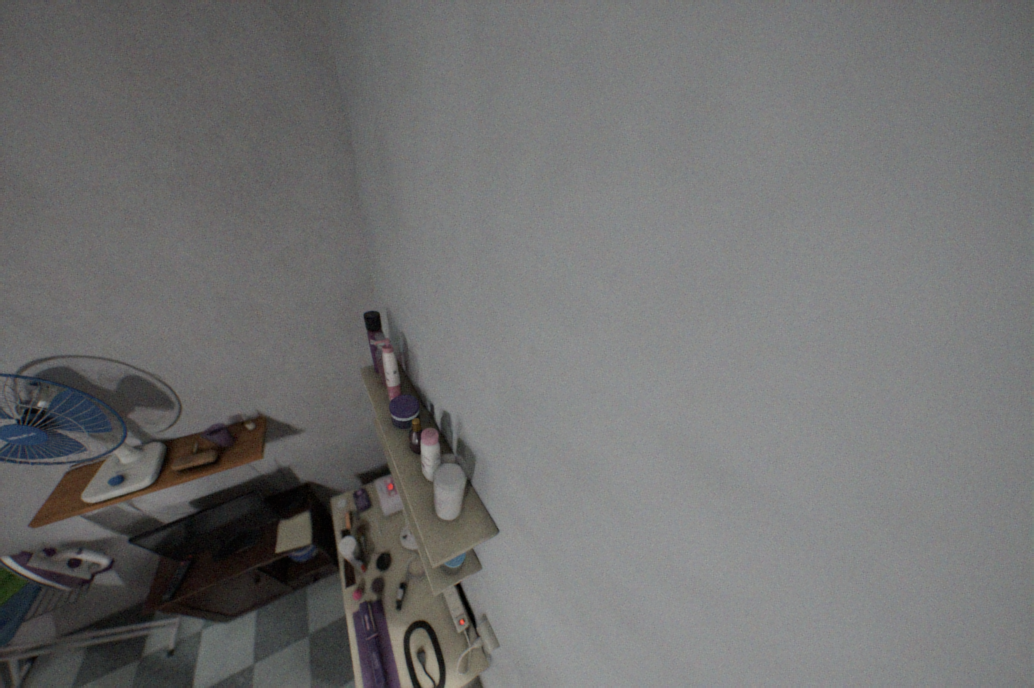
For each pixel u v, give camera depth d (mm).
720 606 171
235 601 1360
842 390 105
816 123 94
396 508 1283
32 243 599
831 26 87
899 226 86
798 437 119
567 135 175
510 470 388
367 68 451
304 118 650
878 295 92
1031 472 78
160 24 501
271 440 1235
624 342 179
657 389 168
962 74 72
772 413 124
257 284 826
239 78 575
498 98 218
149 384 877
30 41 462
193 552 1154
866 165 88
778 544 136
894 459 99
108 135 552
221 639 1488
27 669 1380
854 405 103
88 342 747
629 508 214
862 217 91
